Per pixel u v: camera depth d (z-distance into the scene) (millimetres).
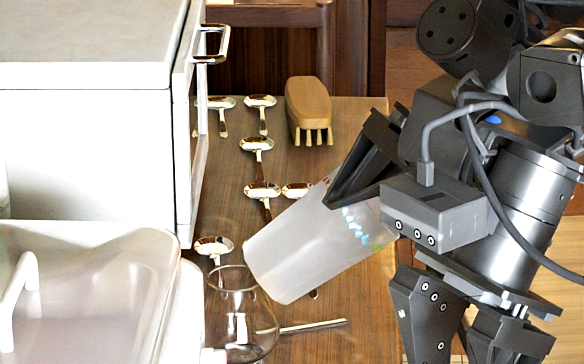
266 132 2080
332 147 2041
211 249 1774
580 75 1080
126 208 1709
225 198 1900
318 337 1596
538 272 1691
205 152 1934
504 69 1337
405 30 5146
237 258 1756
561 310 1157
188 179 1698
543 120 1110
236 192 1915
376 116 1347
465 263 1152
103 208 1710
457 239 1089
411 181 1116
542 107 1107
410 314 1185
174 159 1689
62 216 1714
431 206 1080
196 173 1843
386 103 2183
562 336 1565
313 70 3875
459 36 1282
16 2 1836
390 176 1322
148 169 1690
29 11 1804
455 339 3317
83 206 1709
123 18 1777
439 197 1092
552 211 1143
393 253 1767
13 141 1679
